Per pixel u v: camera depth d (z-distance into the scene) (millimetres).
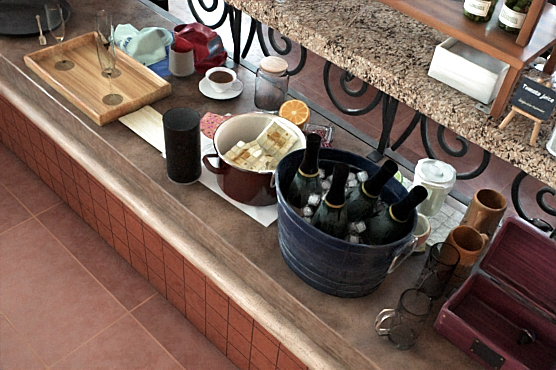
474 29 1121
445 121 1187
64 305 2030
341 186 1250
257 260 1483
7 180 2429
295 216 1302
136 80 1977
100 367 1879
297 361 1603
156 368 1897
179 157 1578
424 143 1738
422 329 1385
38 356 1885
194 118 1595
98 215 2167
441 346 1357
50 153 2210
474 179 2740
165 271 1967
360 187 1339
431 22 1142
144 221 1730
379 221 1311
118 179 1788
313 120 1931
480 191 1573
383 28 1371
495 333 1386
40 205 2348
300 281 1450
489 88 1161
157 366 1902
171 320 2030
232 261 1543
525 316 1370
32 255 2168
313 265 1366
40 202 2360
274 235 1550
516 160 1116
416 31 1377
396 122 3002
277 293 1455
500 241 1384
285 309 1466
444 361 1329
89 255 2195
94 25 2219
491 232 1575
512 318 1402
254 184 1547
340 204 1282
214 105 1934
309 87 3150
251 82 2053
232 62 2120
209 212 1586
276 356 1681
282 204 1347
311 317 1395
